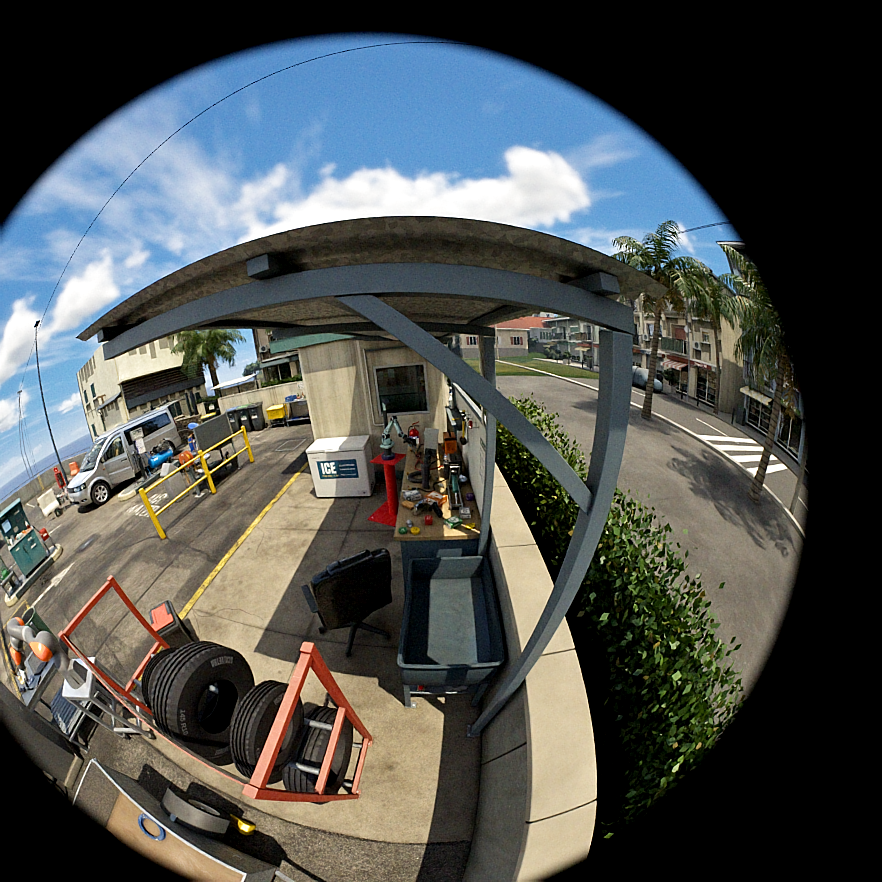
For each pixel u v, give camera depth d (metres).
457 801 0.727
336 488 4.319
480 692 1.243
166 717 0.461
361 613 1.763
